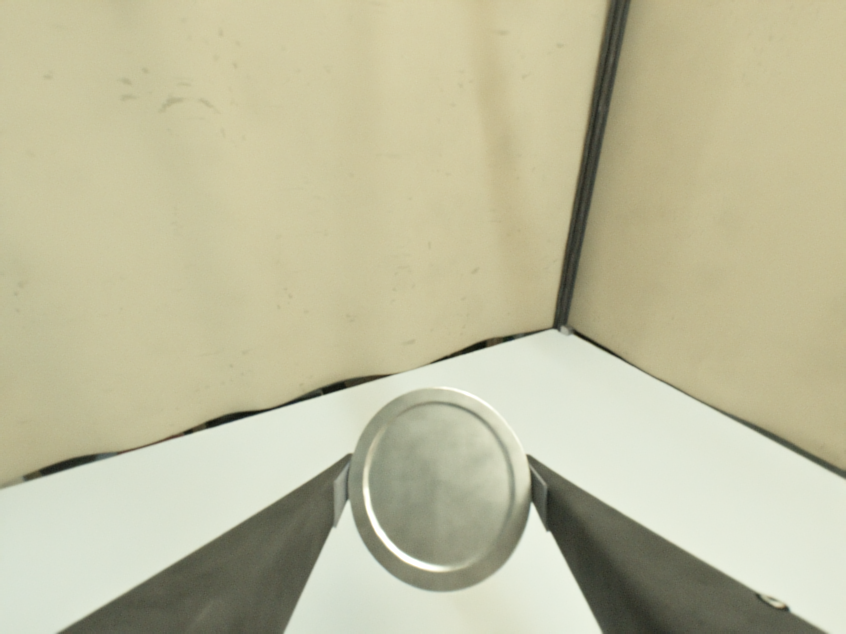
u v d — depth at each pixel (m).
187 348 0.464
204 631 0.060
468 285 0.640
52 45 0.315
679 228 0.521
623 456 0.443
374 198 0.485
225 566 0.076
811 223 0.403
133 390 0.441
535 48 0.517
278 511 0.102
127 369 0.430
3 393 0.395
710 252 0.493
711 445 0.457
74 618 0.295
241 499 0.395
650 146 0.542
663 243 0.546
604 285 0.666
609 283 0.655
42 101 0.323
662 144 0.525
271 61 0.392
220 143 0.389
